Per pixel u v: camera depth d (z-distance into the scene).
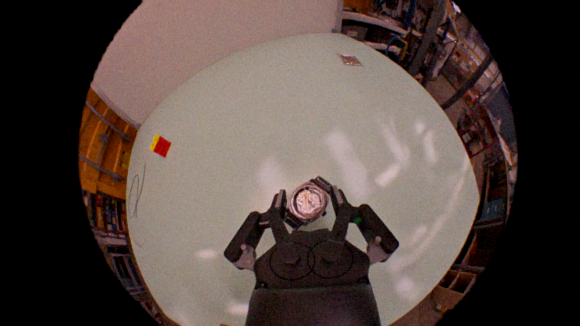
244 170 0.222
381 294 0.099
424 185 0.179
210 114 0.292
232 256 0.064
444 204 0.149
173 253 0.142
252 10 0.303
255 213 0.111
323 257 0.059
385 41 0.792
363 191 0.193
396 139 0.226
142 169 0.247
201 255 0.153
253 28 0.407
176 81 0.418
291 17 0.410
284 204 0.143
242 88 0.321
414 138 0.224
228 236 0.174
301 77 0.318
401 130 0.234
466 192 0.134
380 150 0.219
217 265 0.148
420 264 0.107
